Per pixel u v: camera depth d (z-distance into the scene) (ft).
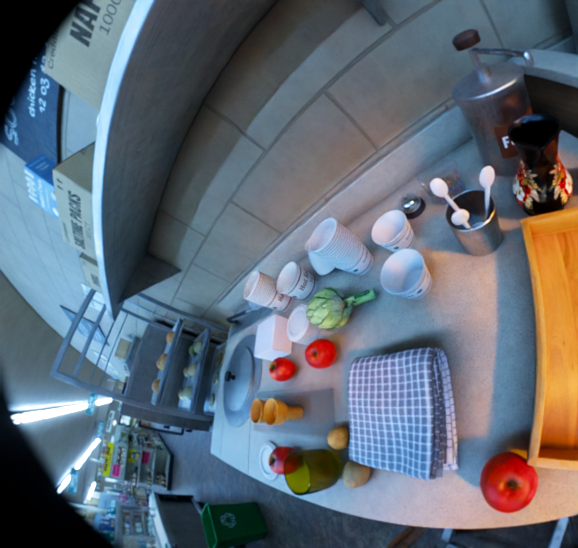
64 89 0.637
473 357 0.850
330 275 1.943
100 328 4.516
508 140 0.902
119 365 10.798
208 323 3.304
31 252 1.780
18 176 0.865
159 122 0.807
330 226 1.544
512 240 0.958
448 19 0.855
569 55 0.611
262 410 1.284
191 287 2.916
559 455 0.355
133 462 8.206
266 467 1.246
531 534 0.983
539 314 0.612
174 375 3.487
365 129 1.496
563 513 0.252
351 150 1.625
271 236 2.272
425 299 1.185
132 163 0.796
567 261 0.687
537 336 0.585
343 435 0.982
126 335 4.880
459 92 0.889
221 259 2.486
